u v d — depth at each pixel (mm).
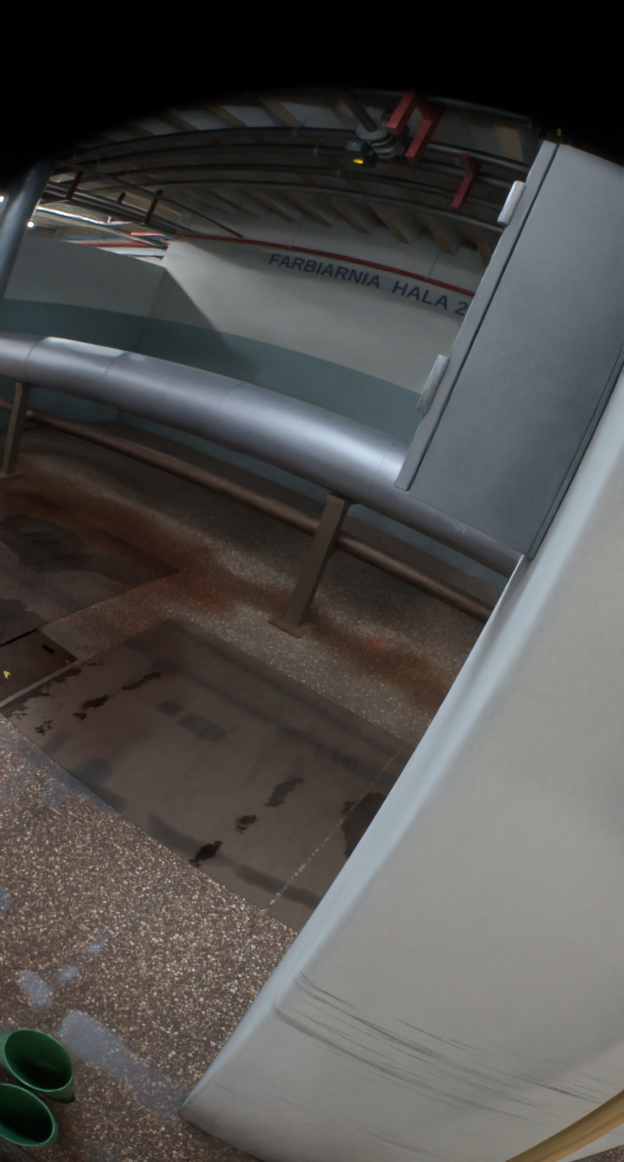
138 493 4010
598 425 322
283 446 2536
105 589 2636
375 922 313
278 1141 667
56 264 3660
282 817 1841
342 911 336
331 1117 509
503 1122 384
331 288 4559
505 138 1452
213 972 1262
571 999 281
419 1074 382
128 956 1201
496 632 401
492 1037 324
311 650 2883
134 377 2677
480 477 378
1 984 960
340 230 4212
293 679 2586
